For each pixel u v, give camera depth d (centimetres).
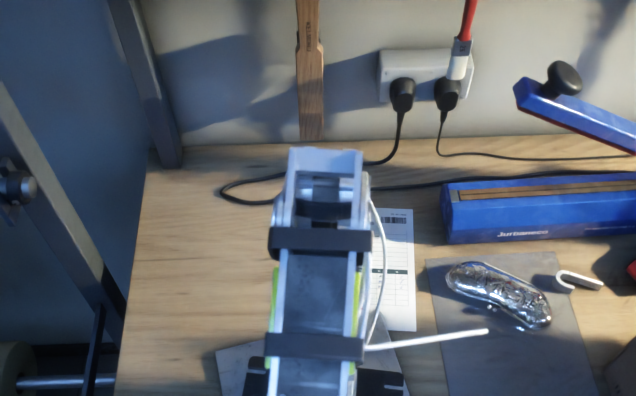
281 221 55.6
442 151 112.4
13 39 94.4
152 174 110.8
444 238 102.8
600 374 90.5
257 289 98.5
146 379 91.2
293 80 102.4
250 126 111.0
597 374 90.5
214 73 100.8
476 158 111.4
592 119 83.1
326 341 53.5
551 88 79.1
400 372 90.1
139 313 96.7
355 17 92.7
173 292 98.5
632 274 96.8
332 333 54.3
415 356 92.3
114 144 113.9
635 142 87.2
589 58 100.3
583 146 112.4
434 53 97.0
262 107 107.2
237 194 108.2
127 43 88.5
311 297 54.9
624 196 97.4
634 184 98.3
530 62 100.7
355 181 56.3
